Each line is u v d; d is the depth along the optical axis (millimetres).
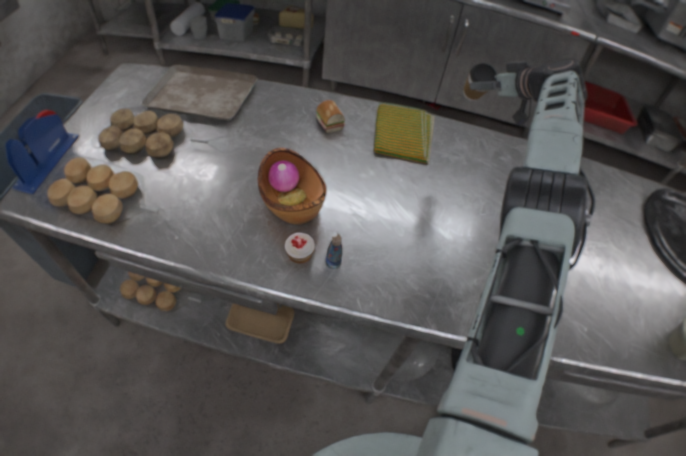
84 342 1682
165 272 977
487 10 1913
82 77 2813
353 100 1286
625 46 1780
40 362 1608
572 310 894
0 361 1587
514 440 309
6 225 1384
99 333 1713
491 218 1040
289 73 2852
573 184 430
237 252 949
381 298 899
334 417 1575
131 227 974
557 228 414
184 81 1318
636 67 2456
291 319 1503
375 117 1243
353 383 1414
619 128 2301
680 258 994
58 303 1778
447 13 1995
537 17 1837
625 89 2626
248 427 1536
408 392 1401
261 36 2691
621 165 2534
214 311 1545
